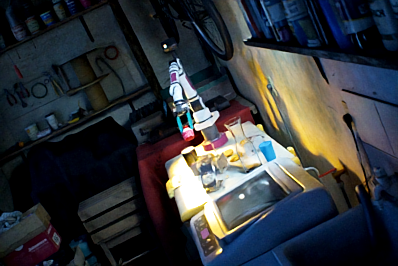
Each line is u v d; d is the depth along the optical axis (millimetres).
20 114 5106
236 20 3213
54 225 4508
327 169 2791
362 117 1879
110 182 4497
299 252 2006
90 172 4457
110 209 4538
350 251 2018
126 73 5171
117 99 5070
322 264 2013
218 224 2275
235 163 3068
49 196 4452
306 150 3059
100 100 4924
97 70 5129
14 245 3944
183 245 3931
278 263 2137
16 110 5094
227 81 4448
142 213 4242
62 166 4458
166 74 5243
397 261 1955
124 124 5277
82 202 4380
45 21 4774
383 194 2041
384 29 1015
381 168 1794
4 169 5198
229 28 3550
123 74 5169
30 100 5095
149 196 3899
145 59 4966
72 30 5049
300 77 2451
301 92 2560
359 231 2021
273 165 2528
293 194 2147
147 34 5149
